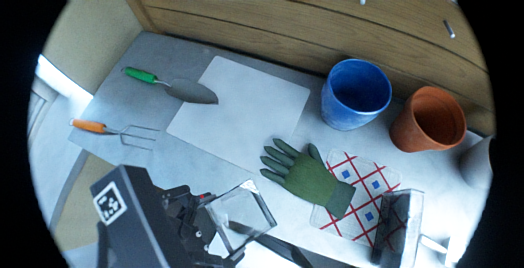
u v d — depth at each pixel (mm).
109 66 628
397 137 464
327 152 491
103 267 75
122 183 114
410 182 459
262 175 458
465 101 440
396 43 397
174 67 593
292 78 569
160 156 497
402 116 431
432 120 458
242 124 517
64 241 604
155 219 116
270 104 536
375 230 424
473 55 329
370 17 371
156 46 626
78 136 522
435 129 453
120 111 546
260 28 504
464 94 424
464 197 438
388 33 385
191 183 472
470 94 414
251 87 555
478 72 353
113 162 494
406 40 381
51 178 549
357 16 381
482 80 362
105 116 542
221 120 522
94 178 704
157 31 662
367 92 490
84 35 505
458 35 315
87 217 710
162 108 545
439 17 307
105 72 621
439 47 361
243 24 512
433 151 484
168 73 586
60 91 600
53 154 575
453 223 419
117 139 516
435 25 325
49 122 610
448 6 280
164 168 486
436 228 418
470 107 447
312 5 402
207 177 477
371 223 429
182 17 561
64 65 478
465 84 399
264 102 538
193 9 519
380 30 387
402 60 427
